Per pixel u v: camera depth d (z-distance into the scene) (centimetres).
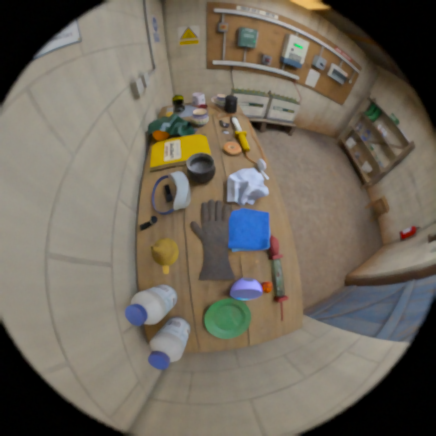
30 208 8.3
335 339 28.8
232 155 62.6
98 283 24.5
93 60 10.5
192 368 37.5
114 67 21.4
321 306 86.3
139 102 50.6
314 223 134.7
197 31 55.0
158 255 41.2
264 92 131.9
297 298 39.8
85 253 22.7
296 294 40.4
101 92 21.8
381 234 124.2
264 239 45.6
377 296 41.1
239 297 38.9
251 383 23.3
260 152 64.2
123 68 26.7
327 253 121.3
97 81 17.6
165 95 100.4
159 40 46.7
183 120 63.6
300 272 115.3
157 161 59.8
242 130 70.7
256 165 60.8
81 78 11.1
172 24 39.5
